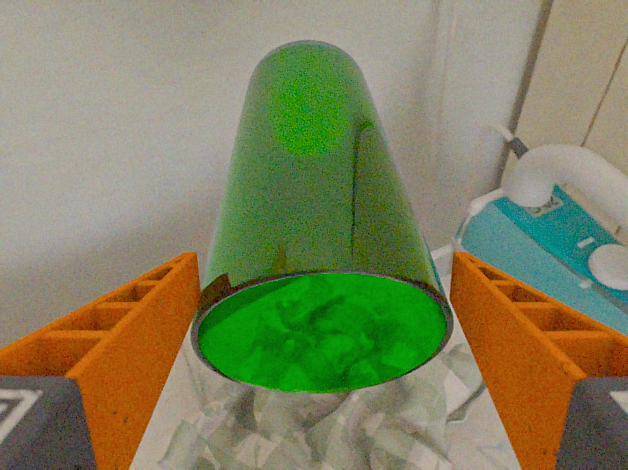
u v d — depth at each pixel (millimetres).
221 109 547
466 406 358
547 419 86
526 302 109
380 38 576
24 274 578
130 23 443
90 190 542
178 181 587
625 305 411
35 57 427
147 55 470
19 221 528
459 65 663
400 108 669
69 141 493
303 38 532
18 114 453
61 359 94
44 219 541
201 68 504
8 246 543
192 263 146
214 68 510
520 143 420
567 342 92
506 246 417
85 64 450
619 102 592
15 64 423
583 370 94
